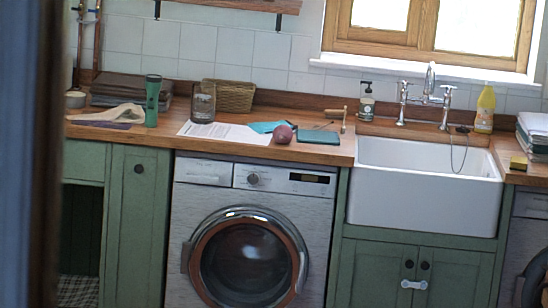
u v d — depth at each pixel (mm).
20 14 1246
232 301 3910
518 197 3869
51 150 1354
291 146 3800
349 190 3829
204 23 4284
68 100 3950
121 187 3798
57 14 1316
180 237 3878
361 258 3880
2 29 1251
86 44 4296
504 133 4354
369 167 3801
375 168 3800
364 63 4354
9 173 1288
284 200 3853
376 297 3914
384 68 4316
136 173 3796
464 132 4280
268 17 4291
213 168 3818
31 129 1292
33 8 1259
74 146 3762
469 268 3895
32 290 1350
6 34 1248
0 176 1286
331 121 4183
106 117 3858
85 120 3804
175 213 3857
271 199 3851
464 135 4245
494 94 4291
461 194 3825
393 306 3923
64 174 3784
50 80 1335
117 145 3764
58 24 1318
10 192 1293
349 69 4313
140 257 3866
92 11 4167
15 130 1276
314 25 4301
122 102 4016
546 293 2514
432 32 4487
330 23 4472
